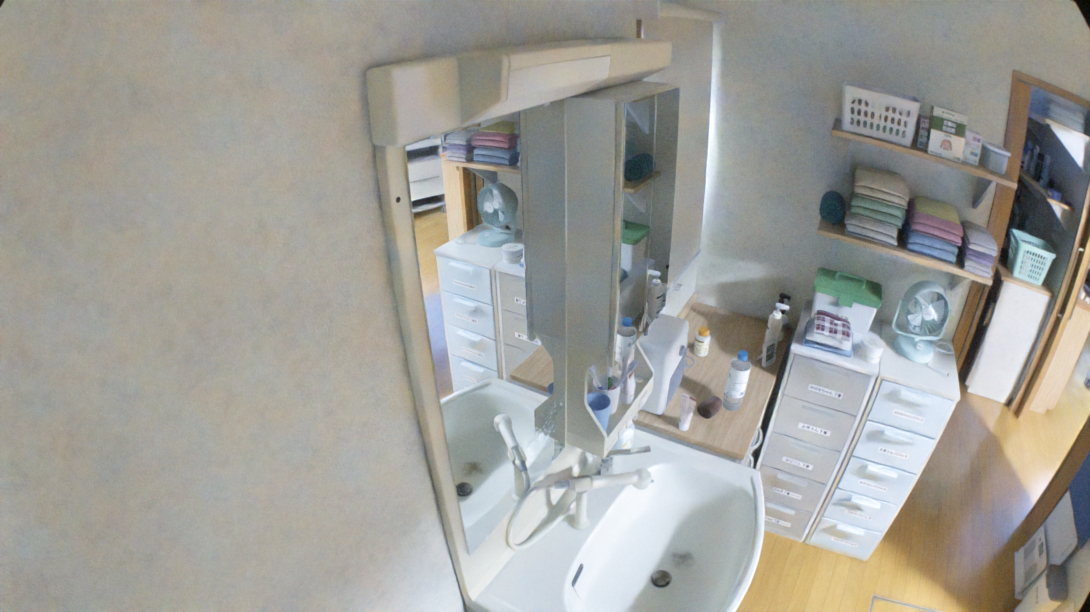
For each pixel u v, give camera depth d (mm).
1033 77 1094
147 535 467
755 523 1316
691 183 1794
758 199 1944
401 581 945
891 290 1778
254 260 547
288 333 615
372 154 657
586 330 1189
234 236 517
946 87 1338
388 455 835
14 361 311
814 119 1683
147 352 449
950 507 2039
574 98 955
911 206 1478
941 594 1638
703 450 1588
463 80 677
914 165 1535
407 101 613
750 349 1971
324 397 690
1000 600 1491
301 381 649
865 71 1493
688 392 1775
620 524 1461
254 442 598
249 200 521
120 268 405
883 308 1826
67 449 371
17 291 306
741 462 1561
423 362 816
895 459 1640
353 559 809
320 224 617
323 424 698
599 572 1353
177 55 391
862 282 1789
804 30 1547
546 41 906
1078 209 1893
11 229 289
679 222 1767
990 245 1274
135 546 452
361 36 578
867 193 1466
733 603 1104
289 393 635
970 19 1164
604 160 983
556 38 929
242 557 602
